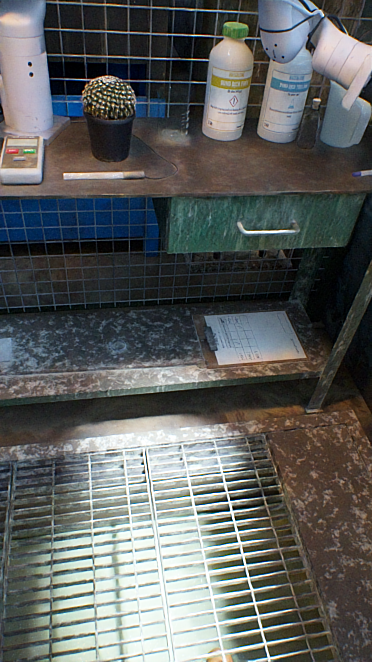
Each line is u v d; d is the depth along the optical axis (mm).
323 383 1455
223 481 1355
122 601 1124
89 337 1432
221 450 1436
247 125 1145
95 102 868
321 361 1438
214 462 1421
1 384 1284
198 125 1121
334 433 1498
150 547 1214
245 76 982
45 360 1355
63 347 1396
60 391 1283
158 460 1411
